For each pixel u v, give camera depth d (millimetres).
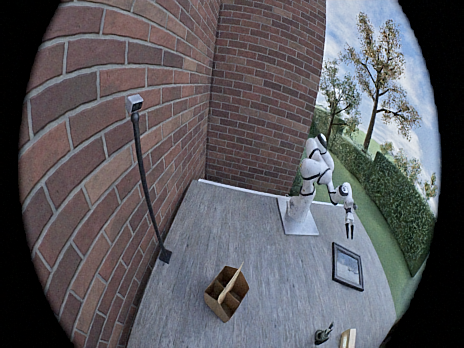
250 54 1165
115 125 288
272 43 1080
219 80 1314
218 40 1136
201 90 1075
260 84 1279
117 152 315
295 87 1226
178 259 550
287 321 357
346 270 495
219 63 1239
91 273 162
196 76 891
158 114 528
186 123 888
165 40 422
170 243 606
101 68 179
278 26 988
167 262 511
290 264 598
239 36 1098
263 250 667
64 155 113
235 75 1275
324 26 845
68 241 104
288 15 908
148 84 408
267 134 1485
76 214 149
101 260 220
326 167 686
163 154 637
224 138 1572
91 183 211
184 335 288
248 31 1063
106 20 125
